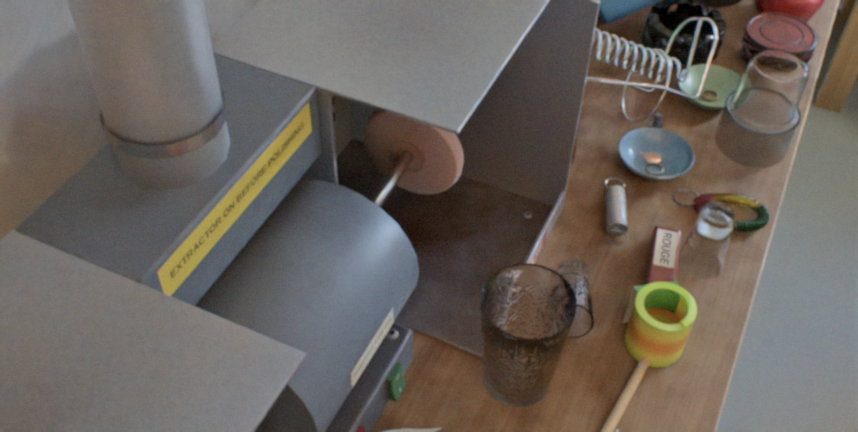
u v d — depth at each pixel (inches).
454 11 30.83
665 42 46.15
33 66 29.95
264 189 26.94
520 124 36.93
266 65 28.59
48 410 19.97
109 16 20.74
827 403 73.98
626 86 45.22
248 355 21.06
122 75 21.99
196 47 22.51
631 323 33.48
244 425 19.80
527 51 34.34
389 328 29.59
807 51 44.51
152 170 24.26
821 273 83.53
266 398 20.28
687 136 42.71
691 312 32.56
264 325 25.32
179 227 23.78
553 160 37.46
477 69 28.65
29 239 23.40
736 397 74.21
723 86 44.90
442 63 28.83
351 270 27.43
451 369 33.51
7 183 30.60
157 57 21.73
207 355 21.04
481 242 37.65
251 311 25.55
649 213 39.20
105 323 21.61
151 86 22.27
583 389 33.02
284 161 27.49
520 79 35.39
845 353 77.42
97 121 33.81
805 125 97.91
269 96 27.54
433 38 29.75
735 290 36.34
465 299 35.58
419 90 27.87
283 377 20.66
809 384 75.20
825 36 48.48
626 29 48.58
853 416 73.18
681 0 47.51
